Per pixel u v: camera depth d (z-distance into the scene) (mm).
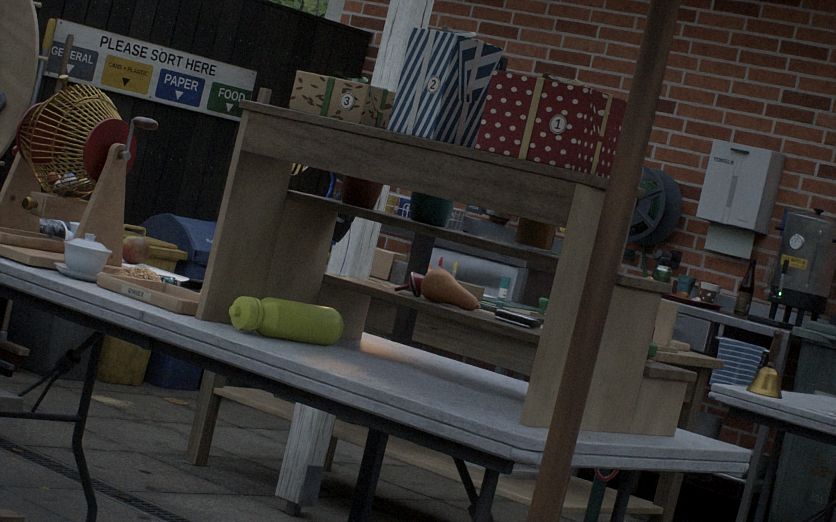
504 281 6025
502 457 3021
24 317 7565
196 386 8114
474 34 3385
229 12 8403
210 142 8481
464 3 8819
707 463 3431
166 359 7961
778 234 7682
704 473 3570
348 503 6301
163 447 6524
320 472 5858
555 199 3147
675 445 3361
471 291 6063
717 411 7764
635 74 2621
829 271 7288
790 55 7739
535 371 3133
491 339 5662
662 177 7965
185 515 5468
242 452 6824
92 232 3992
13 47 4574
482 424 3046
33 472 5541
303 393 3340
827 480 6816
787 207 7652
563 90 3180
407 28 5751
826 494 6814
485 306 5686
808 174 7629
